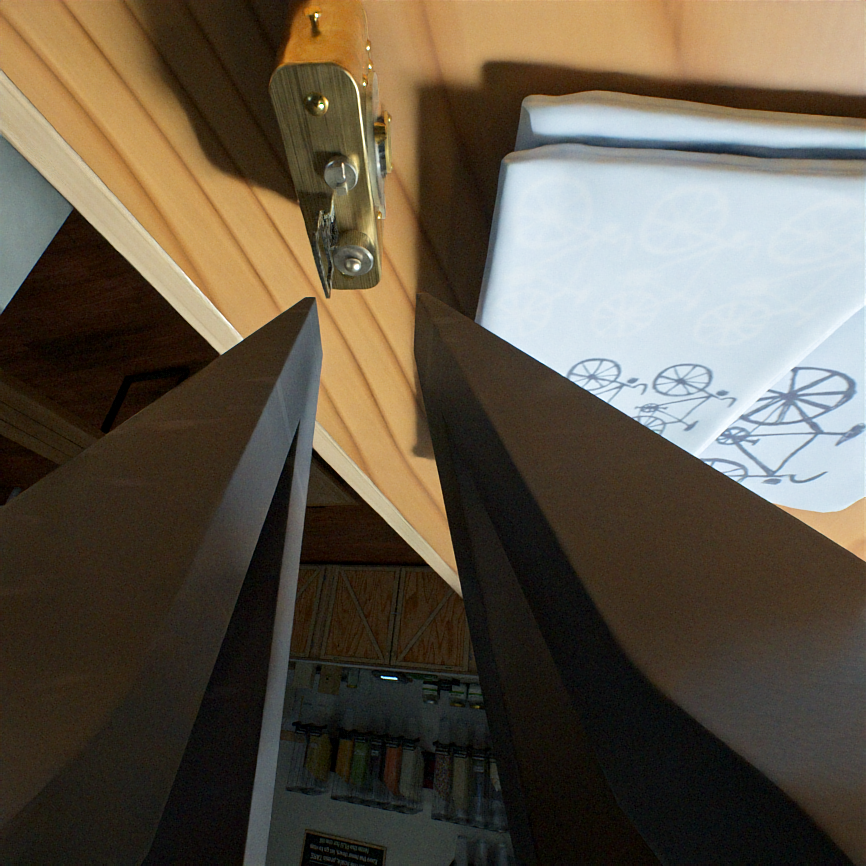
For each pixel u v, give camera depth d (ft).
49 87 0.404
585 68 0.351
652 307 0.467
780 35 0.323
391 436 0.832
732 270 0.421
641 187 0.360
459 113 0.386
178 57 0.374
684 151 0.357
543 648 0.175
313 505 9.374
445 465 0.214
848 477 0.717
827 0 0.306
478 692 12.071
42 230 2.274
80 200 0.496
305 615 13.243
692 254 0.410
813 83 0.344
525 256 0.420
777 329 0.469
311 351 0.225
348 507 10.221
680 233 0.391
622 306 0.469
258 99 0.393
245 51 0.365
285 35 0.299
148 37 0.365
